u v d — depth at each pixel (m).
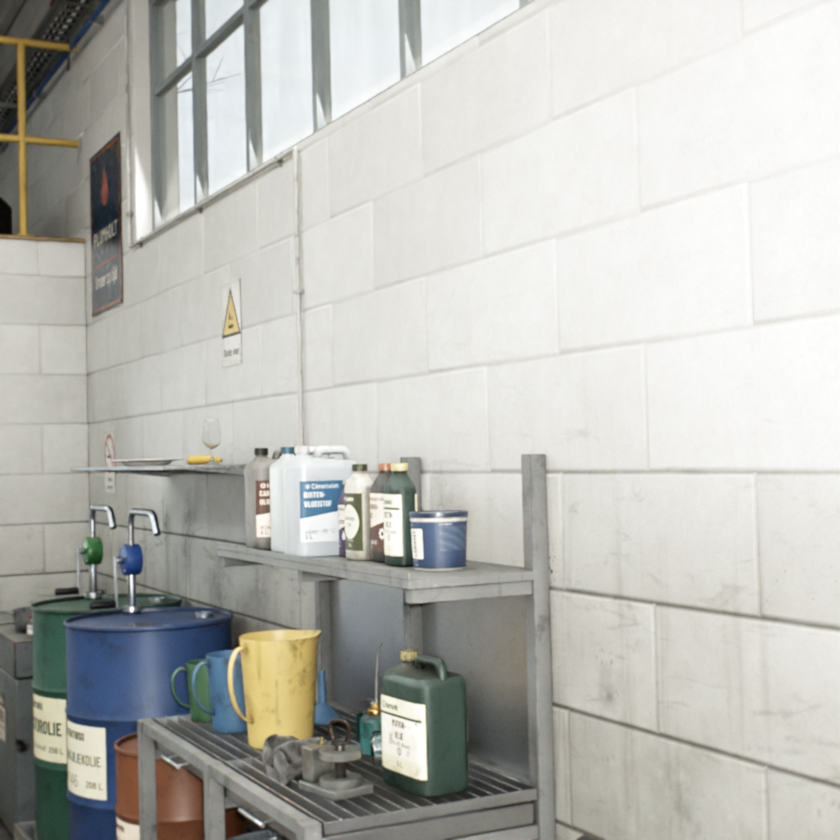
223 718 3.371
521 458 2.804
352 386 3.703
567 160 2.716
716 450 2.304
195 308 4.998
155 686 4.186
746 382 2.233
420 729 2.691
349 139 3.702
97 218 6.378
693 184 2.354
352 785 2.714
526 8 2.854
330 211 3.828
